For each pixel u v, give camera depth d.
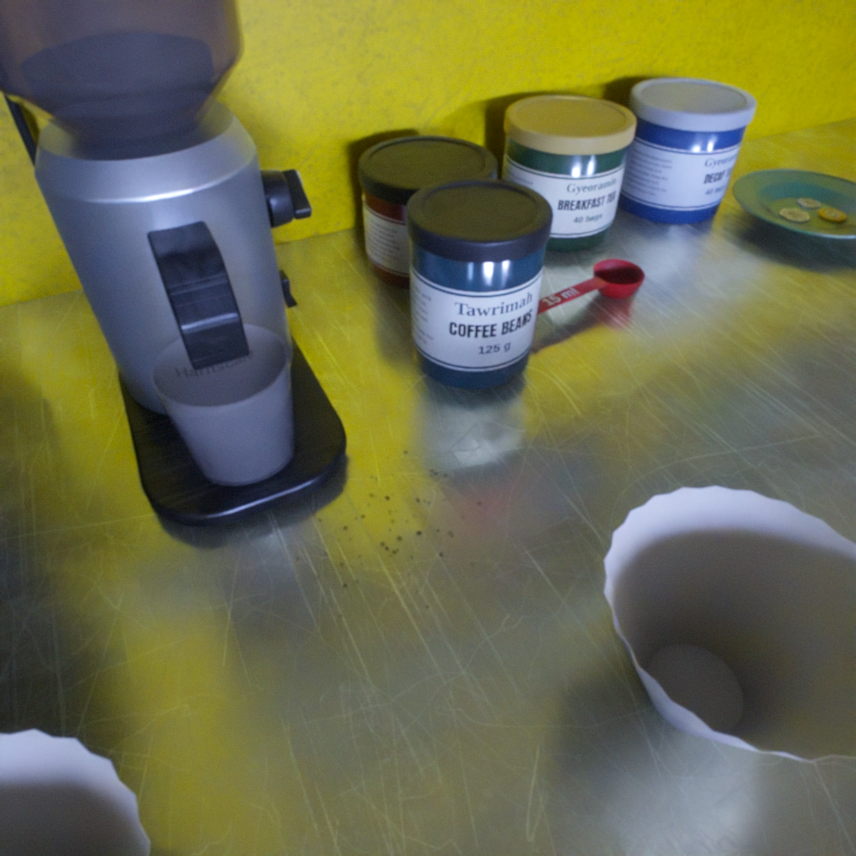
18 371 0.431
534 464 0.371
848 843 0.234
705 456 0.376
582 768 0.252
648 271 0.529
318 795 0.245
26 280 0.486
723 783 0.248
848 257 0.548
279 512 0.345
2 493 0.353
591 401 0.411
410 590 0.310
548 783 0.248
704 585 0.278
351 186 0.558
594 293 0.504
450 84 0.540
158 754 0.255
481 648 0.289
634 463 0.372
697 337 0.462
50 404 0.407
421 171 0.470
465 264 0.354
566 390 0.419
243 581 0.313
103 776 0.189
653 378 0.428
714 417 0.400
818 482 0.361
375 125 0.533
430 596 0.308
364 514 0.344
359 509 0.346
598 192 0.518
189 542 0.330
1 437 0.385
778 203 0.609
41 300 0.494
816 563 0.252
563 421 0.397
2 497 0.351
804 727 0.227
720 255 0.549
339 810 0.241
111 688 0.275
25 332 0.464
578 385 0.422
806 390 0.420
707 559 0.274
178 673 0.280
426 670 0.281
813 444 0.383
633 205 0.597
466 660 0.285
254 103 0.480
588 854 0.231
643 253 0.551
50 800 0.201
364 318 0.478
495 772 0.251
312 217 0.560
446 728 0.263
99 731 0.262
